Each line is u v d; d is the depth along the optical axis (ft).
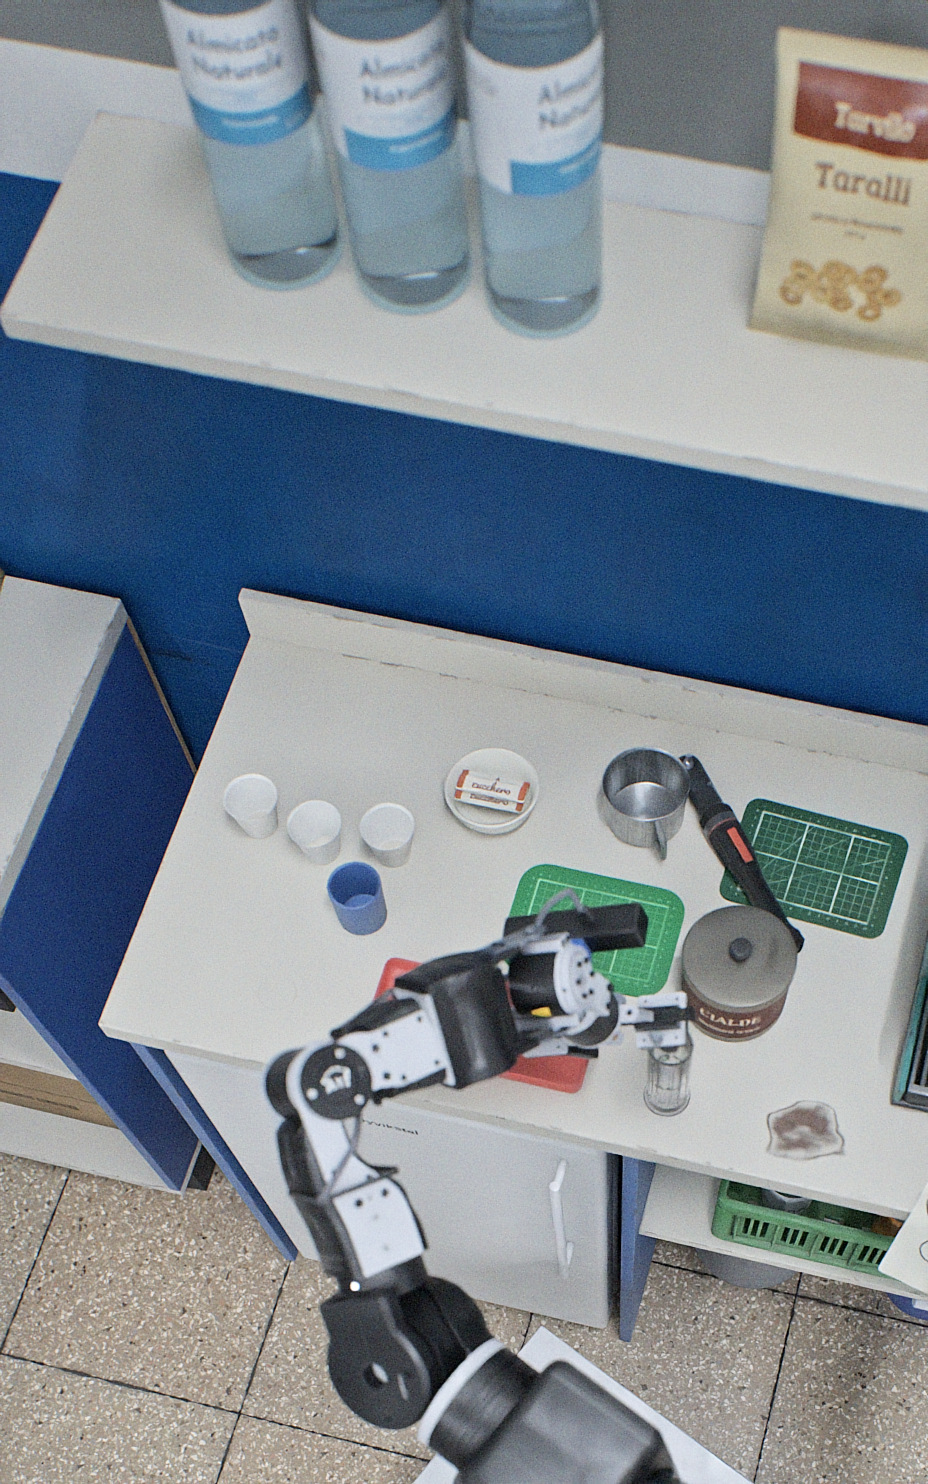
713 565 4.805
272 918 5.194
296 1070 3.493
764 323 3.561
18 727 5.446
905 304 3.372
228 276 3.659
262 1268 7.898
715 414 3.511
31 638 5.565
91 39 3.674
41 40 3.708
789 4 3.216
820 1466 7.546
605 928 4.061
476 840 5.280
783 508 4.516
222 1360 7.748
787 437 3.488
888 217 3.163
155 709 6.107
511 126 3.102
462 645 5.309
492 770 5.305
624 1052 5.024
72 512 5.331
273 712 5.453
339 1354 3.711
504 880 5.230
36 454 5.097
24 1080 7.302
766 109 3.433
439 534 4.980
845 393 3.526
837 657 5.061
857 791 5.324
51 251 3.691
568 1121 4.950
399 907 5.202
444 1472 6.006
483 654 5.327
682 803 5.087
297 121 3.291
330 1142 3.549
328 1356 3.731
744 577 4.821
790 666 5.160
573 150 3.167
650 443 3.508
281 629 5.477
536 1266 6.795
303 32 3.189
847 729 5.221
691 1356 7.727
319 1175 3.539
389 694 5.471
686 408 3.517
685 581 4.903
